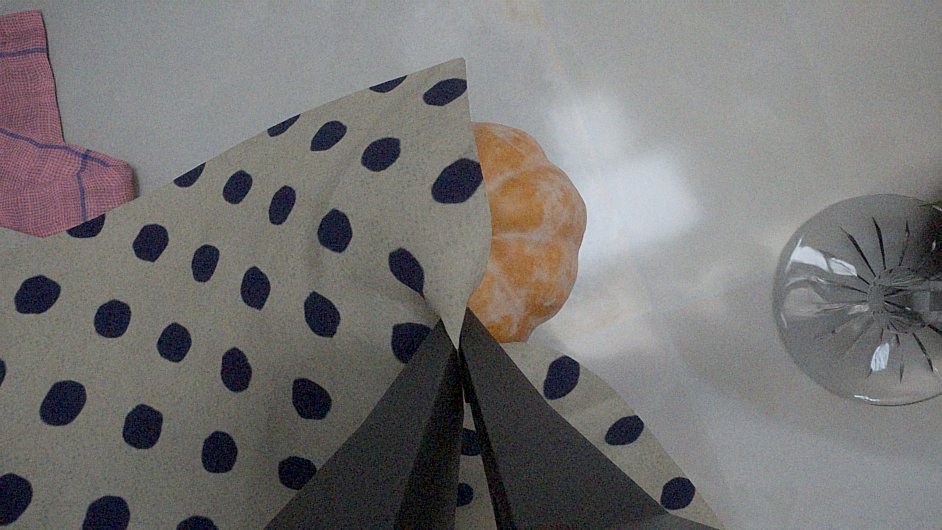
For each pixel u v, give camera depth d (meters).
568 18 0.173
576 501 0.057
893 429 0.164
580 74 0.172
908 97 0.167
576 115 0.172
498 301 0.117
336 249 0.118
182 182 0.164
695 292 0.168
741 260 0.168
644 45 0.172
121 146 0.179
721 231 0.169
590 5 0.173
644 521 0.053
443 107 0.123
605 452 0.146
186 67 0.179
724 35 0.170
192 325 0.148
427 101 0.128
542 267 0.118
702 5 0.171
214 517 0.146
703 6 0.171
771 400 0.166
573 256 0.127
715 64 0.170
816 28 0.169
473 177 0.102
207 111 0.178
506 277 0.117
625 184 0.170
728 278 0.168
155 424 0.146
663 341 0.168
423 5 0.175
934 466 0.163
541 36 0.173
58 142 0.174
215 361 0.143
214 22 0.179
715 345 0.167
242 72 0.178
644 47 0.172
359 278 0.115
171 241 0.159
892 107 0.167
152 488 0.144
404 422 0.074
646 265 0.169
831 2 0.169
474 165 0.104
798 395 0.166
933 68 0.167
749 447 0.166
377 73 0.175
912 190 0.166
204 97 0.178
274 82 0.177
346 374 0.127
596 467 0.062
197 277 0.151
